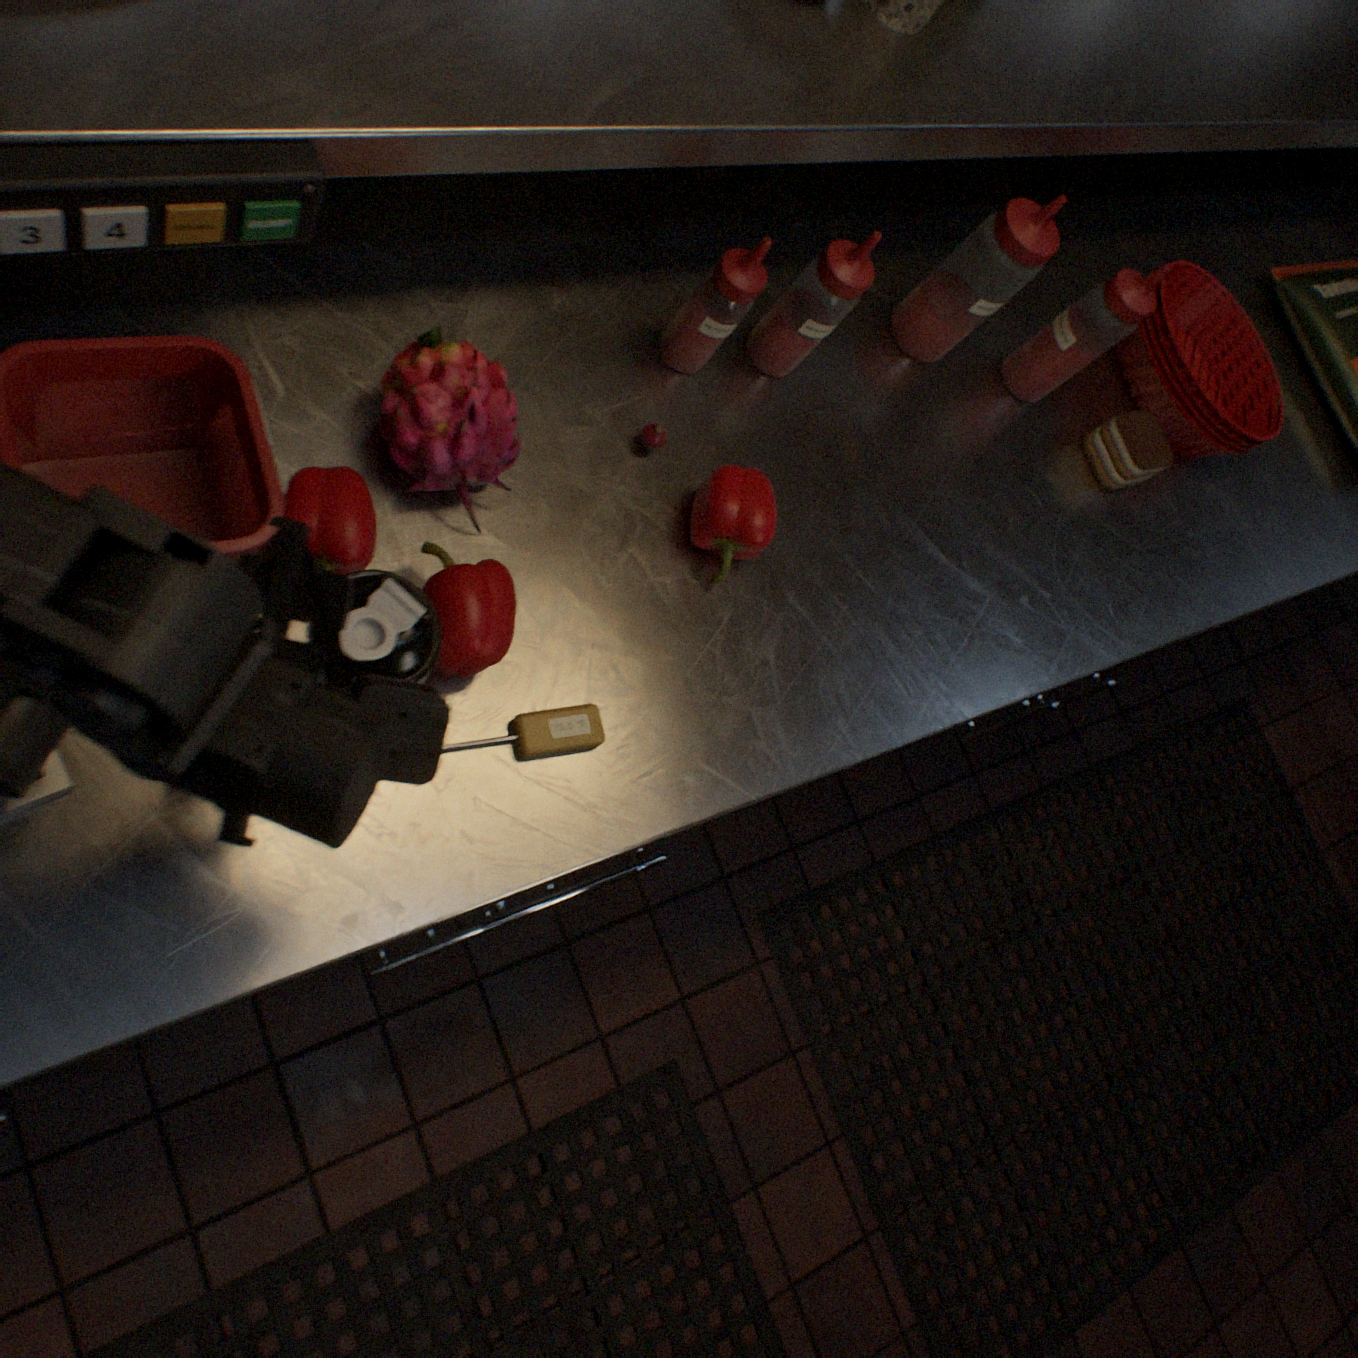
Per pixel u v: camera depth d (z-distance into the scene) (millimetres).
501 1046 1722
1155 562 1291
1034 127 1071
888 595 1107
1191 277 1364
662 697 965
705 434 1076
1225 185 1621
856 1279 1834
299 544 575
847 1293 1820
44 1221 1421
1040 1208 2013
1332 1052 2435
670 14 905
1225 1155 2224
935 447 1201
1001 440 1248
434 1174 1626
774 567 1060
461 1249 1606
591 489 1002
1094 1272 2016
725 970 1912
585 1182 1701
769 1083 1880
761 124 909
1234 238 1585
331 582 588
